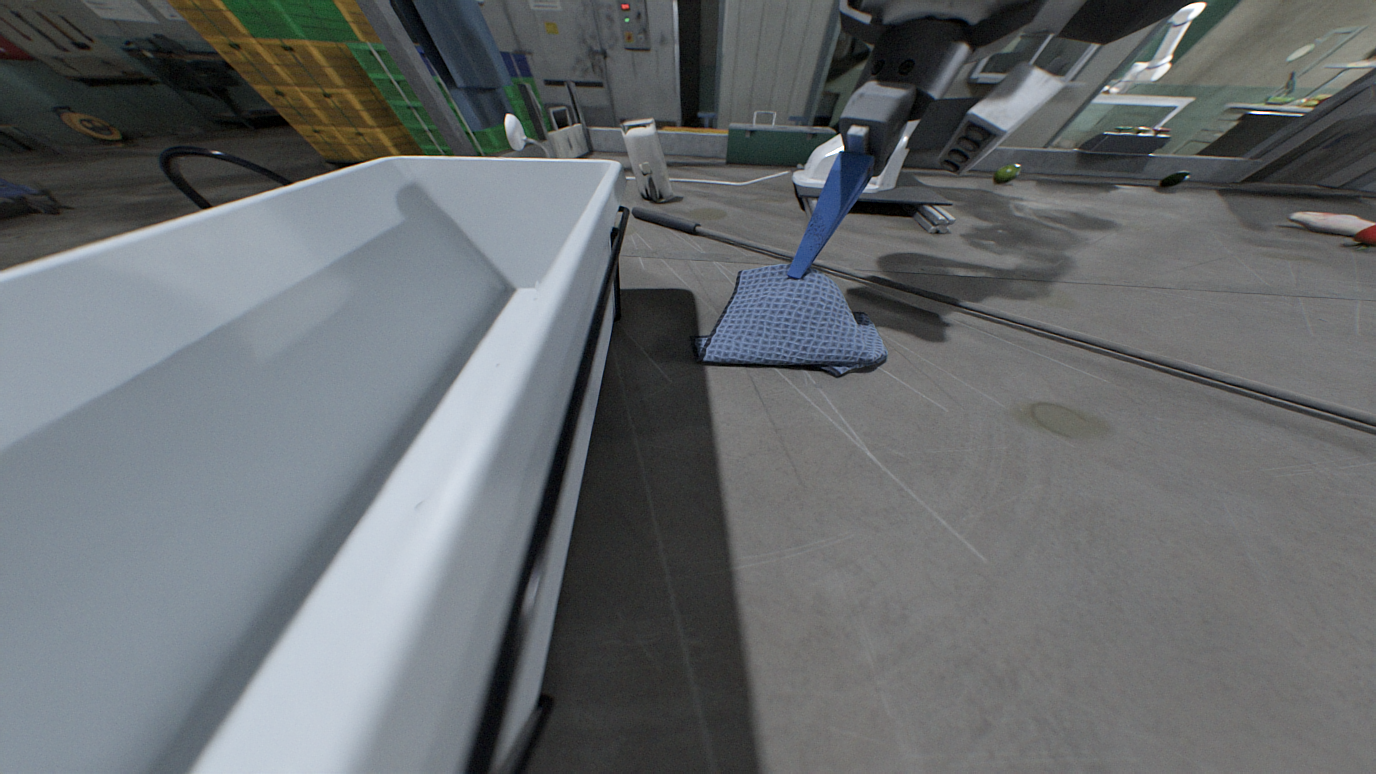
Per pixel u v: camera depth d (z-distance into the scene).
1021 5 0.136
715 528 0.175
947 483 0.199
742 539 0.171
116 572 0.097
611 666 0.133
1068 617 0.150
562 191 0.244
